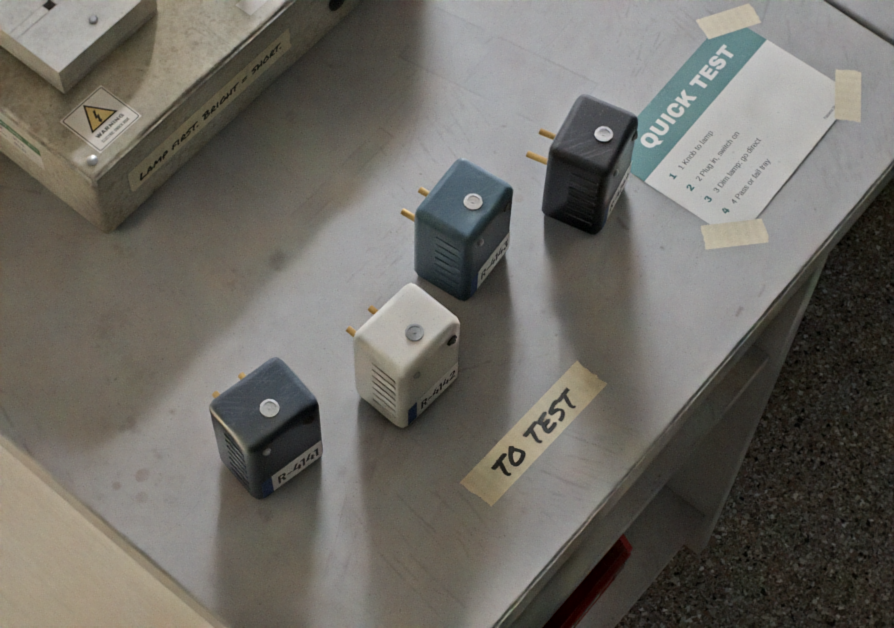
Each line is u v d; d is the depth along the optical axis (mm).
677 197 1187
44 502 1167
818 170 1200
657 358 1134
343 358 1128
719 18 1254
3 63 1140
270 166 1191
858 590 2067
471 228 1083
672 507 1991
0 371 1118
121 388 1115
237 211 1175
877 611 2056
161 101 1129
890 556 2087
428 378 1073
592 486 1093
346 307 1145
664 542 1972
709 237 1173
